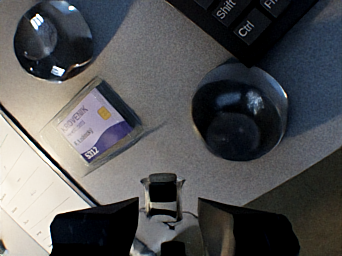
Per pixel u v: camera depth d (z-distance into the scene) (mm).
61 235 160
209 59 278
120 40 301
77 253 159
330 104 254
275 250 146
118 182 403
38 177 463
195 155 336
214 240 192
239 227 158
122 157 378
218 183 344
